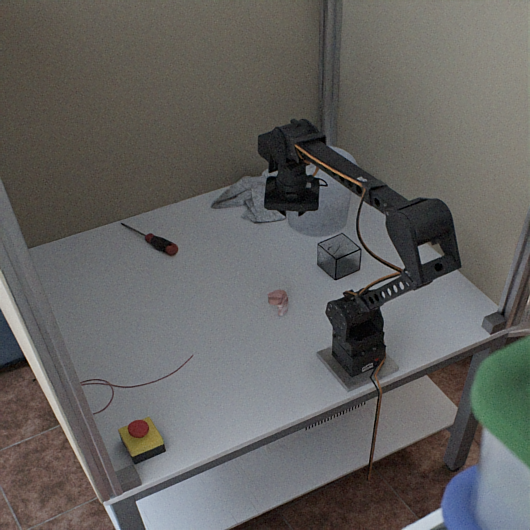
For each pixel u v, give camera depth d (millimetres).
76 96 1775
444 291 1911
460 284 1928
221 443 1605
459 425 2189
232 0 1793
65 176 1913
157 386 1706
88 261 1981
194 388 1703
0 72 1651
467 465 2394
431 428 2204
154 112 1906
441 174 1846
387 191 1326
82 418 1306
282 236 2050
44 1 1591
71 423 1287
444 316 1853
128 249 2013
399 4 1709
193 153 2054
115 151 1932
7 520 2262
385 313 1859
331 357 1744
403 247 1269
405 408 2251
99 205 2026
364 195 1327
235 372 1734
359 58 1937
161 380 1718
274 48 1942
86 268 1963
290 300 1888
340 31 1955
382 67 1868
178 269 1962
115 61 1761
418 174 1931
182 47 1817
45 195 1924
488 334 1814
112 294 1900
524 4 1399
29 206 1925
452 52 1624
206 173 2124
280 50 1955
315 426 2177
